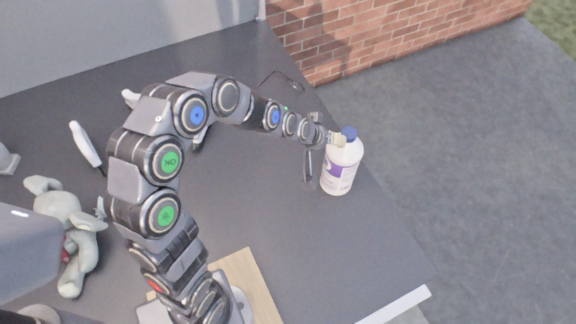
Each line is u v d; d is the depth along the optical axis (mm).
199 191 1012
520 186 1983
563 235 1843
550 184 1995
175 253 400
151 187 348
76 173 1028
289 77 1241
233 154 1077
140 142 341
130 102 1074
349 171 901
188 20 1261
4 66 1086
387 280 905
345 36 2030
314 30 1883
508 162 2060
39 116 1126
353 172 922
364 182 1044
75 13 1063
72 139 1086
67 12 1050
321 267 916
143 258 383
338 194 1009
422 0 2075
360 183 1042
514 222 1872
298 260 923
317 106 1180
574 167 2058
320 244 947
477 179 1997
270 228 964
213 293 541
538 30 2669
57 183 853
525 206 1921
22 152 1057
